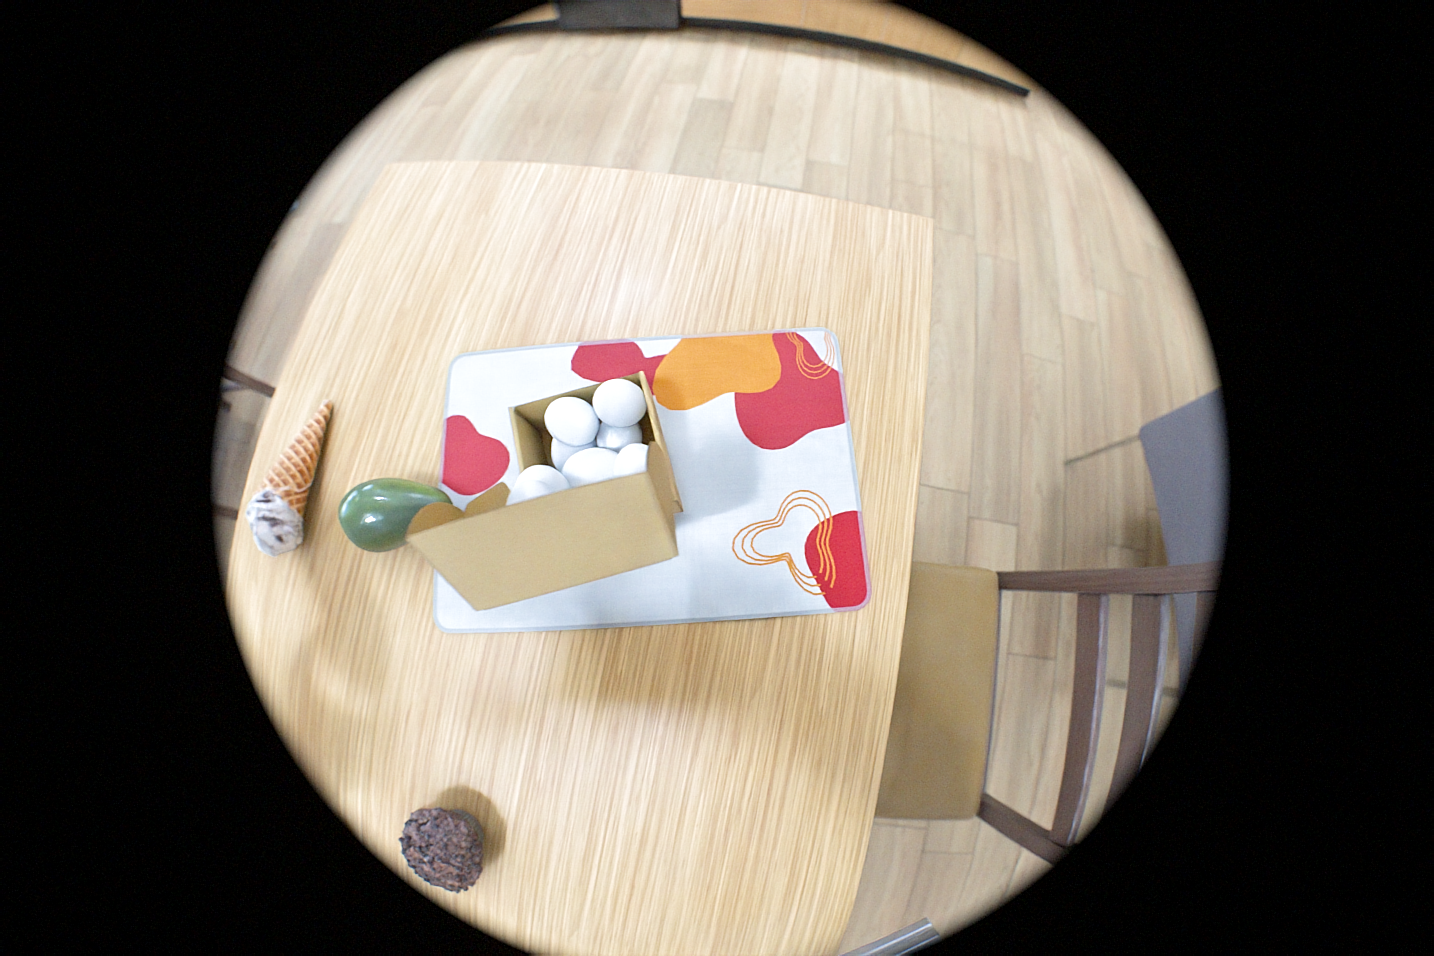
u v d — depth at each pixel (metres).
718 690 0.417
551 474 0.357
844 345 0.492
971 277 1.371
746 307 0.502
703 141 1.490
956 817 0.641
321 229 1.440
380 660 0.419
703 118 1.517
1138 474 1.231
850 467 0.460
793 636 0.427
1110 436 1.257
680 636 0.427
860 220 0.530
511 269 0.515
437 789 0.393
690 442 0.466
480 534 0.215
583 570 0.249
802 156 1.475
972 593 0.716
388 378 0.486
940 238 1.402
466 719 0.409
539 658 0.422
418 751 0.401
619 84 1.566
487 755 0.402
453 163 0.557
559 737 0.406
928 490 1.221
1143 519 1.201
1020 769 1.059
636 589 0.434
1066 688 1.103
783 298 0.505
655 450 0.251
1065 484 1.226
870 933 0.968
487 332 0.497
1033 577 0.666
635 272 0.513
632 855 0.383
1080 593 0.580
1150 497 1.216
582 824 0.389
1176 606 0.851
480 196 0.542
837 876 0.378
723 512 0.450
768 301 0.504
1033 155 1.506
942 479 1.229
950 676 0.688
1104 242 1.420
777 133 1.500
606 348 0.489
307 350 0.496
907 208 1.428
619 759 0.403
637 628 0.429
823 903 0.372
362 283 0.515
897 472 0.462
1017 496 1.217
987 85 1.602
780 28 1.606
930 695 0.682
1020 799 1.041
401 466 0.463
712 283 0.509
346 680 0.414
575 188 0.542
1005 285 1.366
